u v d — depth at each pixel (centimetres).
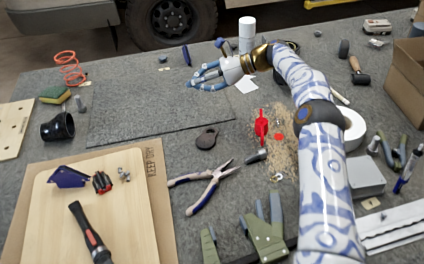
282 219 76.0
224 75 85.8
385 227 74.9
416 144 96.2
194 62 136.1
